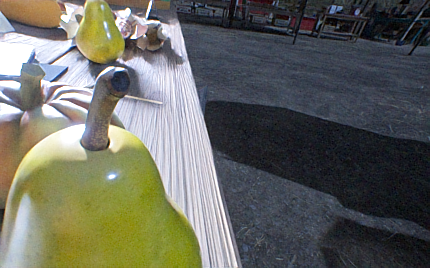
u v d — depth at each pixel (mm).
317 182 1634
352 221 1376
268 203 1404
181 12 7610
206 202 164
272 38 7128
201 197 167
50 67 326
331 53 6229
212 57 4222
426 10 11093
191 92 330
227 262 130
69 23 462
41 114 124
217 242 139
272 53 5221
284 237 1221
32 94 134
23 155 117
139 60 422
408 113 3049
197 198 166
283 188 1535
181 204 159
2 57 299
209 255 132
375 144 2223
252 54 4870
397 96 3625
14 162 116
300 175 1674
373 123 2640
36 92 136
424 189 1737
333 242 1236
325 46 7158
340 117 2662
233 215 1296
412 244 1314
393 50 8132
